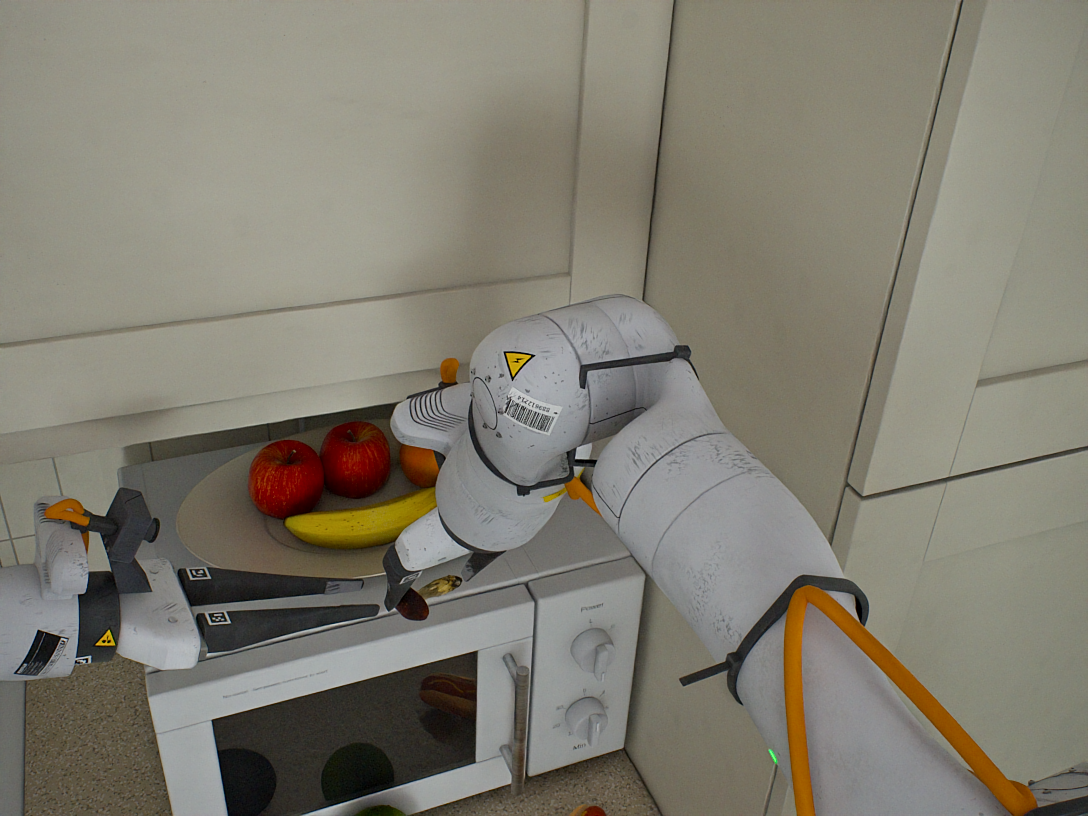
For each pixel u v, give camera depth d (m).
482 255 0.869
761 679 0.398
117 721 1.159
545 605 0.981
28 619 0.671
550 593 0.984
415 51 0.764
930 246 0.602
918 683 0.349
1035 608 0.861
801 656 0.378
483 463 0.578
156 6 0.688
